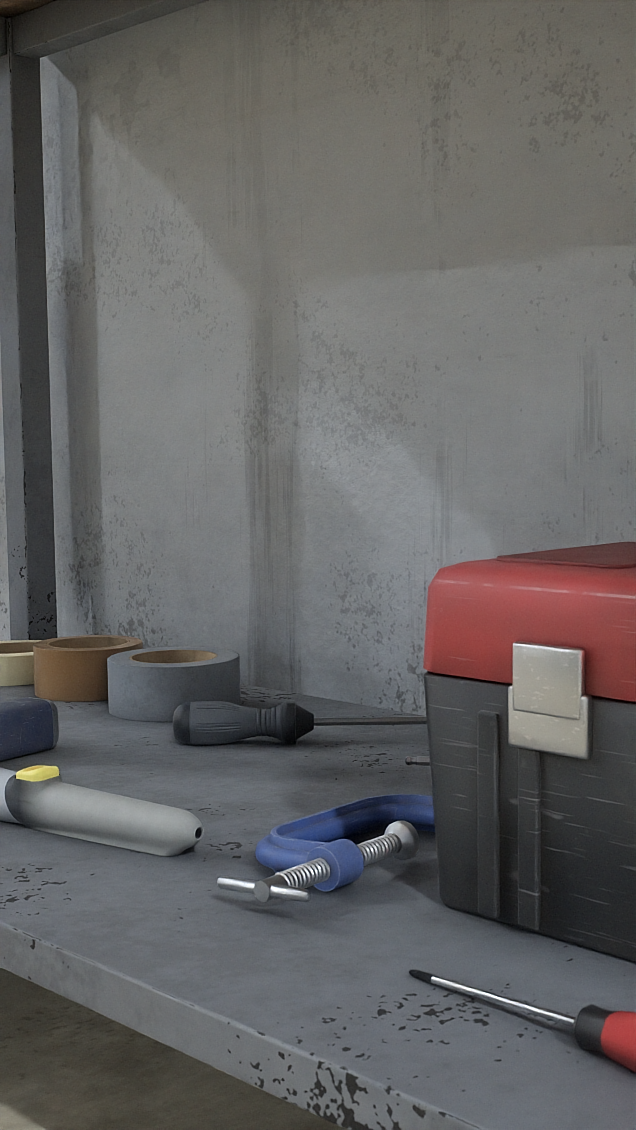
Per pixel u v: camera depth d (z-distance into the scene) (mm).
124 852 845
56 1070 916
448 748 722
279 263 1380
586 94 1120
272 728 1126
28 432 1589
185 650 1316
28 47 1525
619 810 653
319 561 1372
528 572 689
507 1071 550
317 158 1333
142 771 1047
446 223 1229
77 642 1405
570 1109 519
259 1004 618
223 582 1475
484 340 1210
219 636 1486
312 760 1076
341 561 1351
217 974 653
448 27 1212
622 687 644
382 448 1303
